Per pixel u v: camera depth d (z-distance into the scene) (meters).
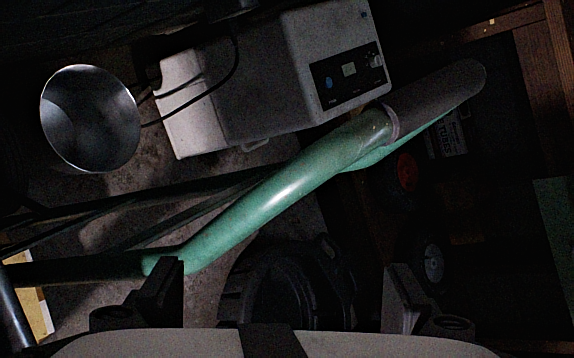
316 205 2.198
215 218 0.460
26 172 1.224
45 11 0.951
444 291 2.152
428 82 0.471
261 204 0.423
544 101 1.600
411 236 2.102
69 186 1.543
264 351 0.129
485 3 2.242
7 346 0.488
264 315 1.943
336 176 2.067
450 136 2.278
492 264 2.427
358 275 2.323
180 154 1.719
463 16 2.299
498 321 2.631
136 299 0.180
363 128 0.415
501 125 2.348
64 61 1.575
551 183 1.653
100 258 0.565
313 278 2.045
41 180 1.496
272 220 2.031
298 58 1.401
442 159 2.423
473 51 2.318
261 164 2.024
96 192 1.592
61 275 0.600
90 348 0.137
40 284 0.632
